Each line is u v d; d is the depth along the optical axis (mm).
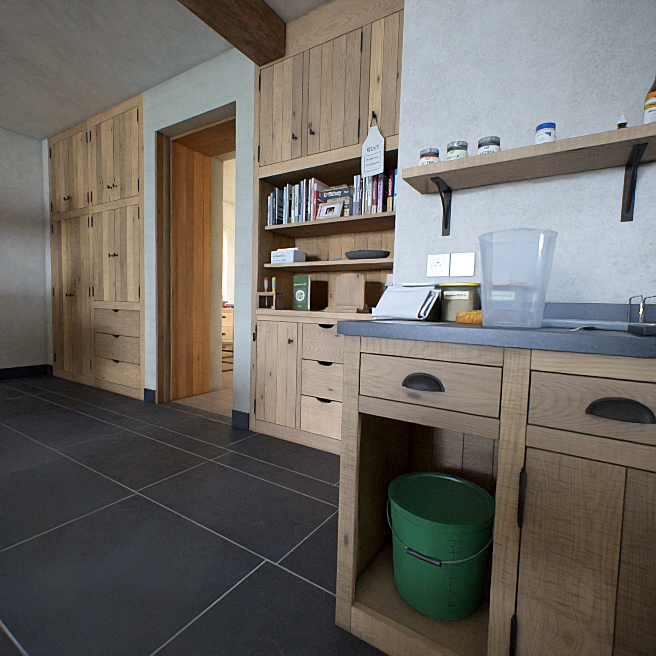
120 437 2430
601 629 719
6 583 1175
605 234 1112
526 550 782
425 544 970
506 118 1240
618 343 668
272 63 2394
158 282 3167
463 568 962
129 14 2302
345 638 1011
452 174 1184
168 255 3258
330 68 2166
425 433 1406
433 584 975
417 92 1396
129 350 3429
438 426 871
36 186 4179
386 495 1274
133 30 2436
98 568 1247
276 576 1231
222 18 2043
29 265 4167
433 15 1354
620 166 1087
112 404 3186
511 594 802
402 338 886
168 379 3332
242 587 1180
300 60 2277
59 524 1483
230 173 5040
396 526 1048
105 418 2808
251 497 1725
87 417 2820
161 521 1519
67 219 3959
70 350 4049
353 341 984
